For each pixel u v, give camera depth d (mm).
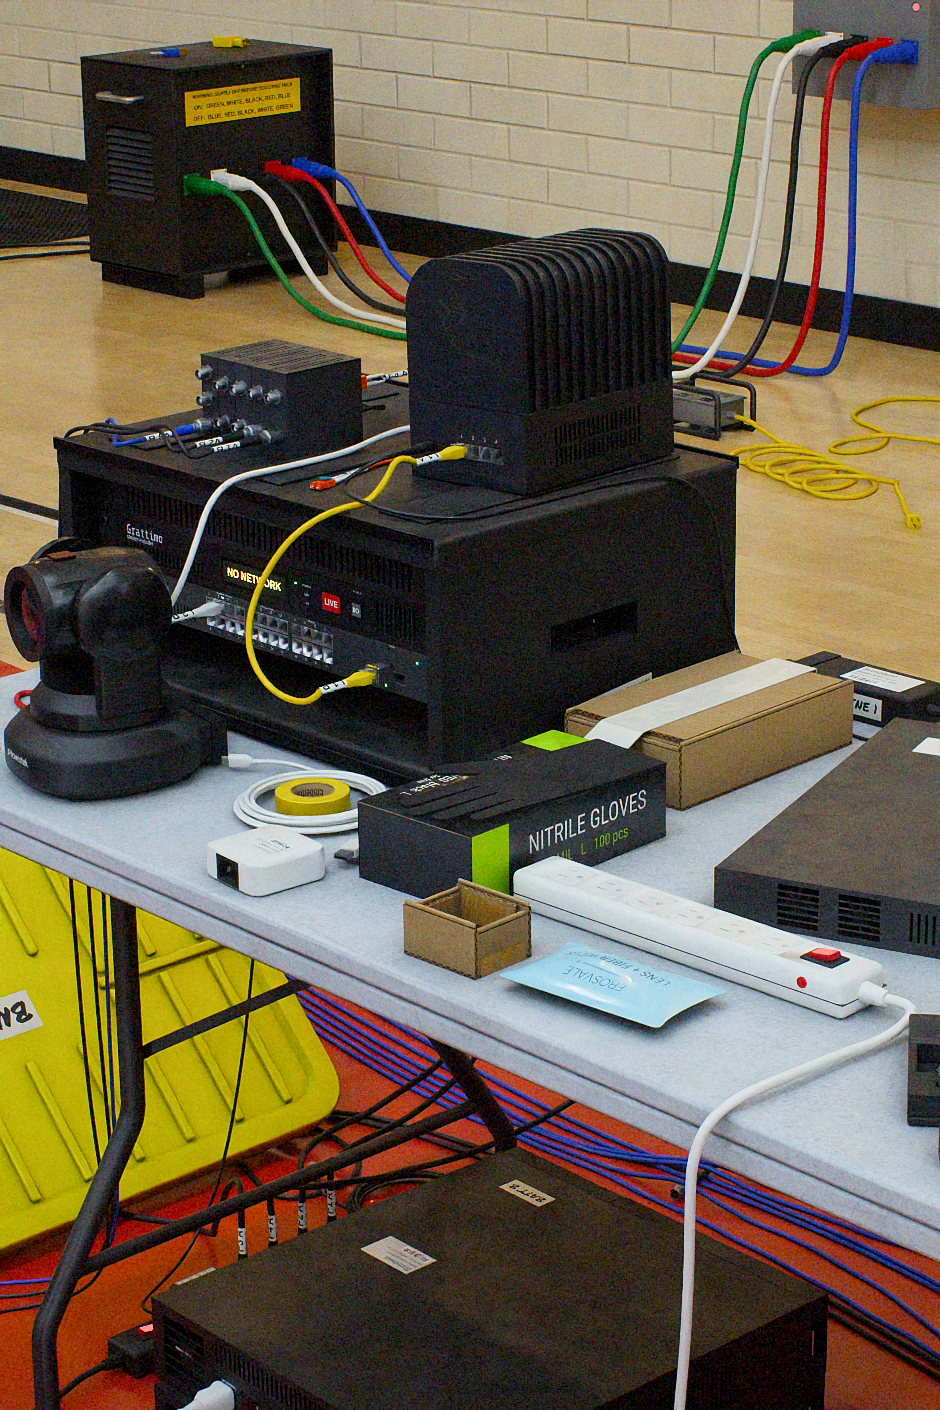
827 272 8100
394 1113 3863
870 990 2313
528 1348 2983
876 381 7582
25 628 2774
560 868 2523
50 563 2750
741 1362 3010
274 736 2892
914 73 7501
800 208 8118
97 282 8881
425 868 2537
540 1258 3149
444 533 2701
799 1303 3056
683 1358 2226
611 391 2856
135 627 2743
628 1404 2912
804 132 8051
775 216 8185
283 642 2918
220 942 2576
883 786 2655
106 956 3294
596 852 2611
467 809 2545
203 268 8670
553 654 2827
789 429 7139
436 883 2533
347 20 9210
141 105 8536
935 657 5545
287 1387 2941
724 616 2958
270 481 2866
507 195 8890
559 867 2525
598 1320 3031
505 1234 3197
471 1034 2363
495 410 2799
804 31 7713
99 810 2752
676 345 7624
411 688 2793
